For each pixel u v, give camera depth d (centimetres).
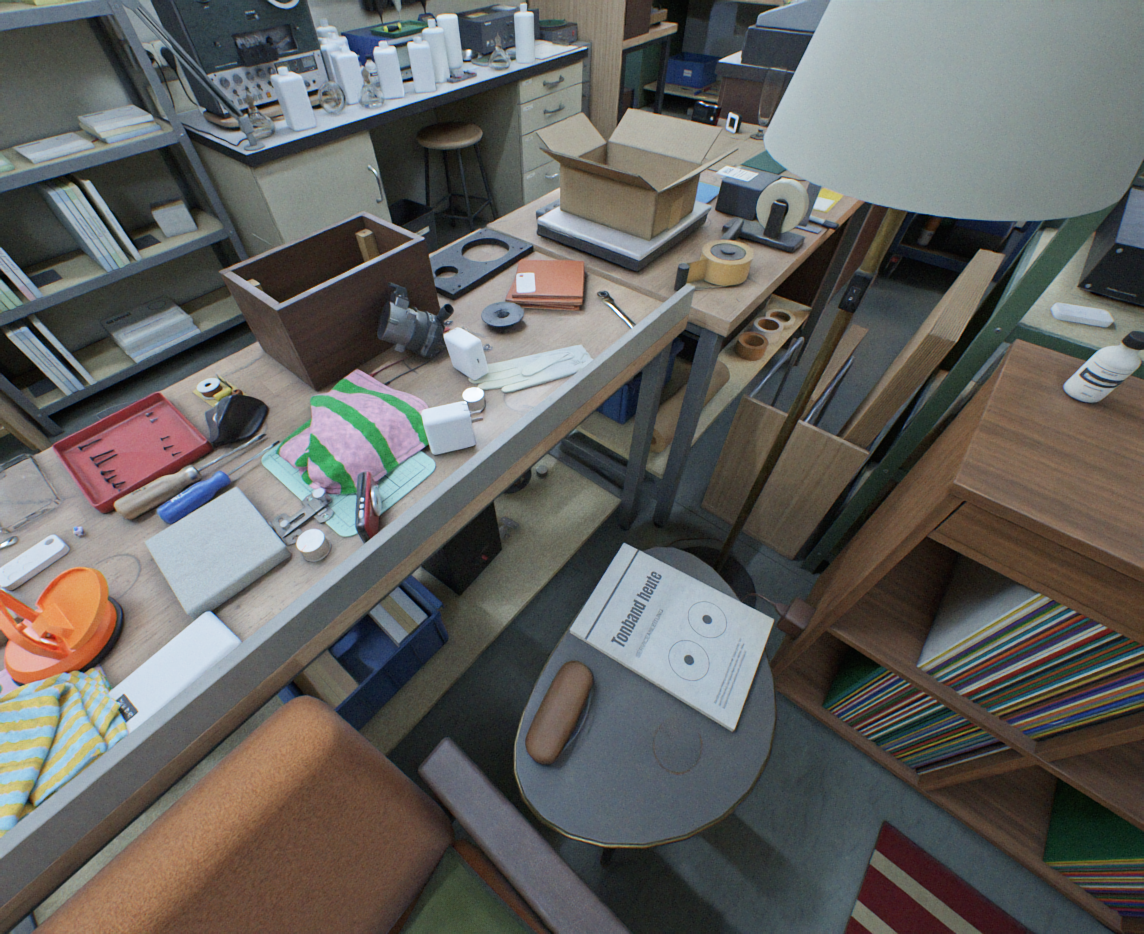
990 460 65.2
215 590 61.5
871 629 97.2
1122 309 85.3
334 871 58.7
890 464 113.0
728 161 152.5
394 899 69.1
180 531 67.3
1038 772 111.2
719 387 160.3
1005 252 239.1
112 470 77.1
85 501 74.1
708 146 111.5
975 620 81.5
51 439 196.0
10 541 69.8
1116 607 60.2
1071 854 96.2
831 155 52.0
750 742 76.4
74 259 192.3
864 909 101.6
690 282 108.0
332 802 55.2
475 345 84.4
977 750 95.6
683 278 103.7
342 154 193.2
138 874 45.8
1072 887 98.7
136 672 56.1
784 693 123.7
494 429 81.7
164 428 83.3
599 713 79.5
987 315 121.0
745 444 138.2
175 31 165.6
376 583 64.4
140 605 63.2
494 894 69.1
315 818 54.0
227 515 68.8
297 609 55.9
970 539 67.3
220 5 165.7
